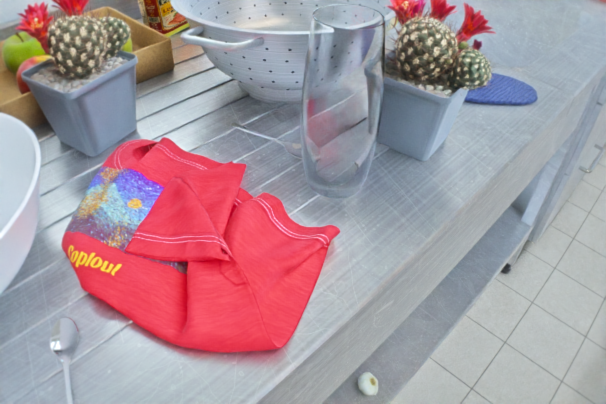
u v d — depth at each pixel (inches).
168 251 13.38
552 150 38.05
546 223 54.56
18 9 23.88
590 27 32.73
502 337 52.18
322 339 12.41
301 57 17.64
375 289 13.71
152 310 12.17
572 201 71.05
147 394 10.88
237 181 16.16
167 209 14.71
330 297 13.41
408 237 15.33
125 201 14.71
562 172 49.38
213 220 14.36
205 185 15.83
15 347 11.47
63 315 12.39
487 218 30.01
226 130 19.37
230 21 23.50
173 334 11.82
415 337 41.50
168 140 17.40
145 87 22.17
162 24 25.99
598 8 37.03
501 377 48.31
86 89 15.61
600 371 48.61
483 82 15.88
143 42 24.72
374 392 36.52
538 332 52.71
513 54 42.92
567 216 68.32
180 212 14.34
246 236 13.75
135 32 24.87
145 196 15.11
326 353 13.08
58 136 18.23
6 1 23.11
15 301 12.58
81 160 17.69
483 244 50.50
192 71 23.31
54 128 17.87
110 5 27.09
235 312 12.04
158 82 22.57
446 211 16.35
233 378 11.38
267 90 21.03
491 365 49.43
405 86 16.37
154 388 11.02
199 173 16.17
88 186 16.55
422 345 40.88
